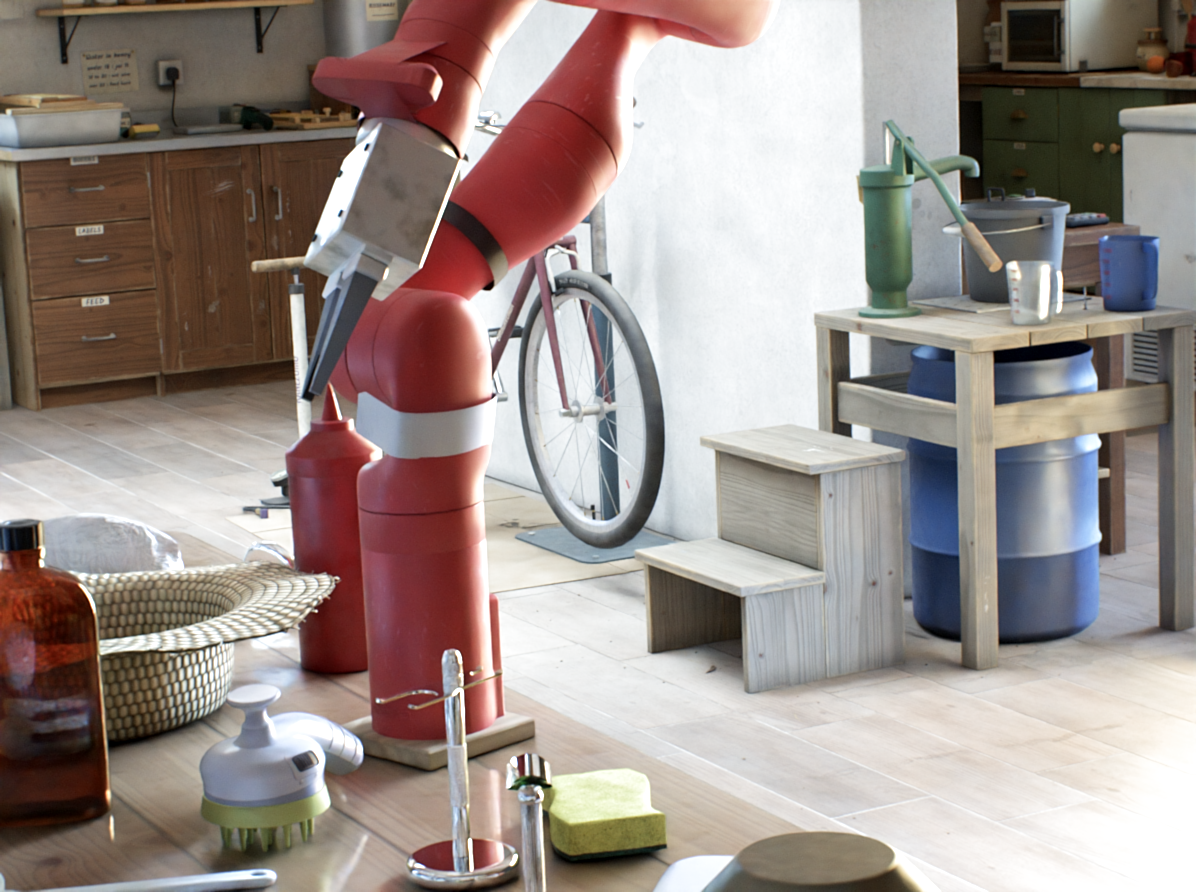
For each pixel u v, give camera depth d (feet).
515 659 16.847
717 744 14.805
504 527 20.874
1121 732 14.695
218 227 28.501
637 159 19.997
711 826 5.697
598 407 18.380
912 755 14.437
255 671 7.162
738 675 16.232
